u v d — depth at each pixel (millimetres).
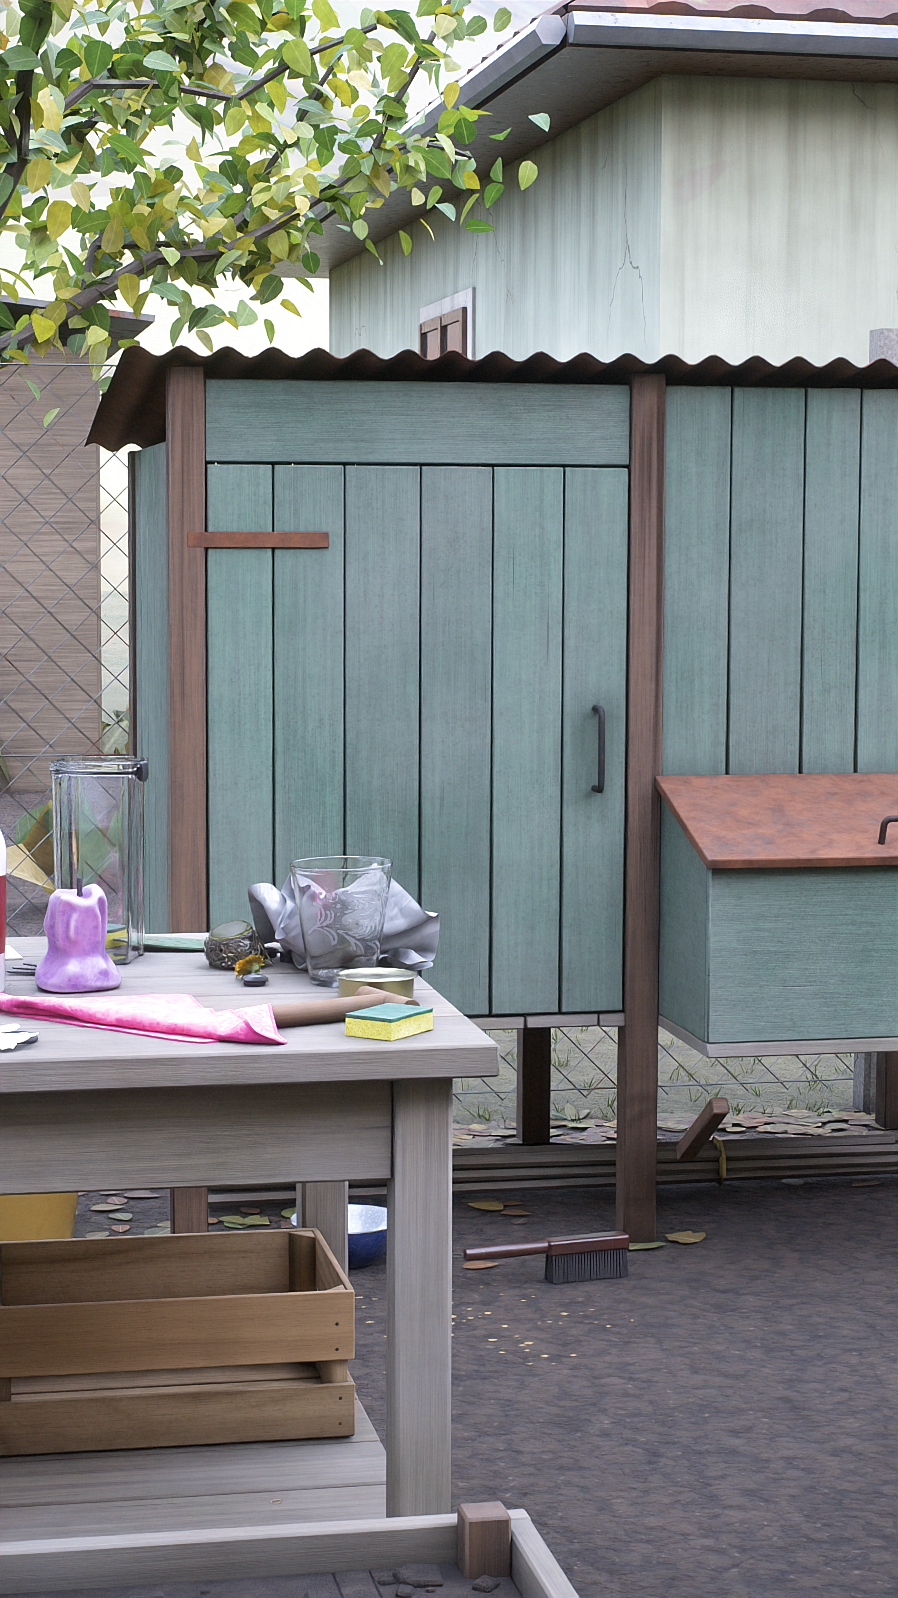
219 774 4663
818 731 4871
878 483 4849
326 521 4658
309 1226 3509
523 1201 5207
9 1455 3158
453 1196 5243
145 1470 3128
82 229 5707
